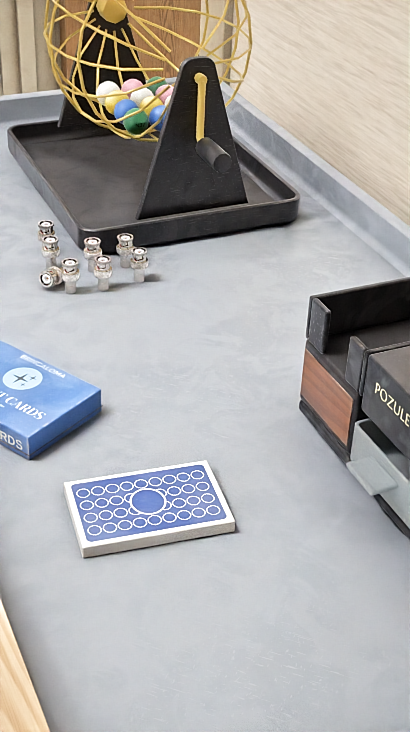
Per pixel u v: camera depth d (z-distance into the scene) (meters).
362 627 0.544
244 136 1.086
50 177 0.972
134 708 0.497
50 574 0.566
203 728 0.489
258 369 0.736
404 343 0.605
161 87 0.951
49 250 0.829
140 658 0.522
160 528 0.588
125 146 1.039
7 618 0.540
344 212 0.936
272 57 1.137
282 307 0.807
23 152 0.973
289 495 0.627
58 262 0.852
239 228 0.903
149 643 0.530
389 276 0.854
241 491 0.628
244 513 0.612
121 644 0.529
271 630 0.540
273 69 1.140
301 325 0.786
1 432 0.648
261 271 0.853
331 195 0.952
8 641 0.489
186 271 0.848
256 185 0.975
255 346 0.760
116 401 0.698
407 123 0.931
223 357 0.747
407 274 0.856
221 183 0.884
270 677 0.515
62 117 1.027
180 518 0.595
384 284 0.662
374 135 0.983
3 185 0.968
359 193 0.916
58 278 0.814
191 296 0.815
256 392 0.713
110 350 0.749
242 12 1.181
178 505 0.604
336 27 1.007
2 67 2.275
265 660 0.524
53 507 0.610
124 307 0.798
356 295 0.657
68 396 0.670
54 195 0.901
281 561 0.581
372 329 0.674
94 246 0.825
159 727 0.489
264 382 0.723
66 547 0.584
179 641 0.532
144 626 0.539
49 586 0.559
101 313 0.790
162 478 0.623
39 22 2.256
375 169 0.993
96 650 0.525
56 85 2.344
